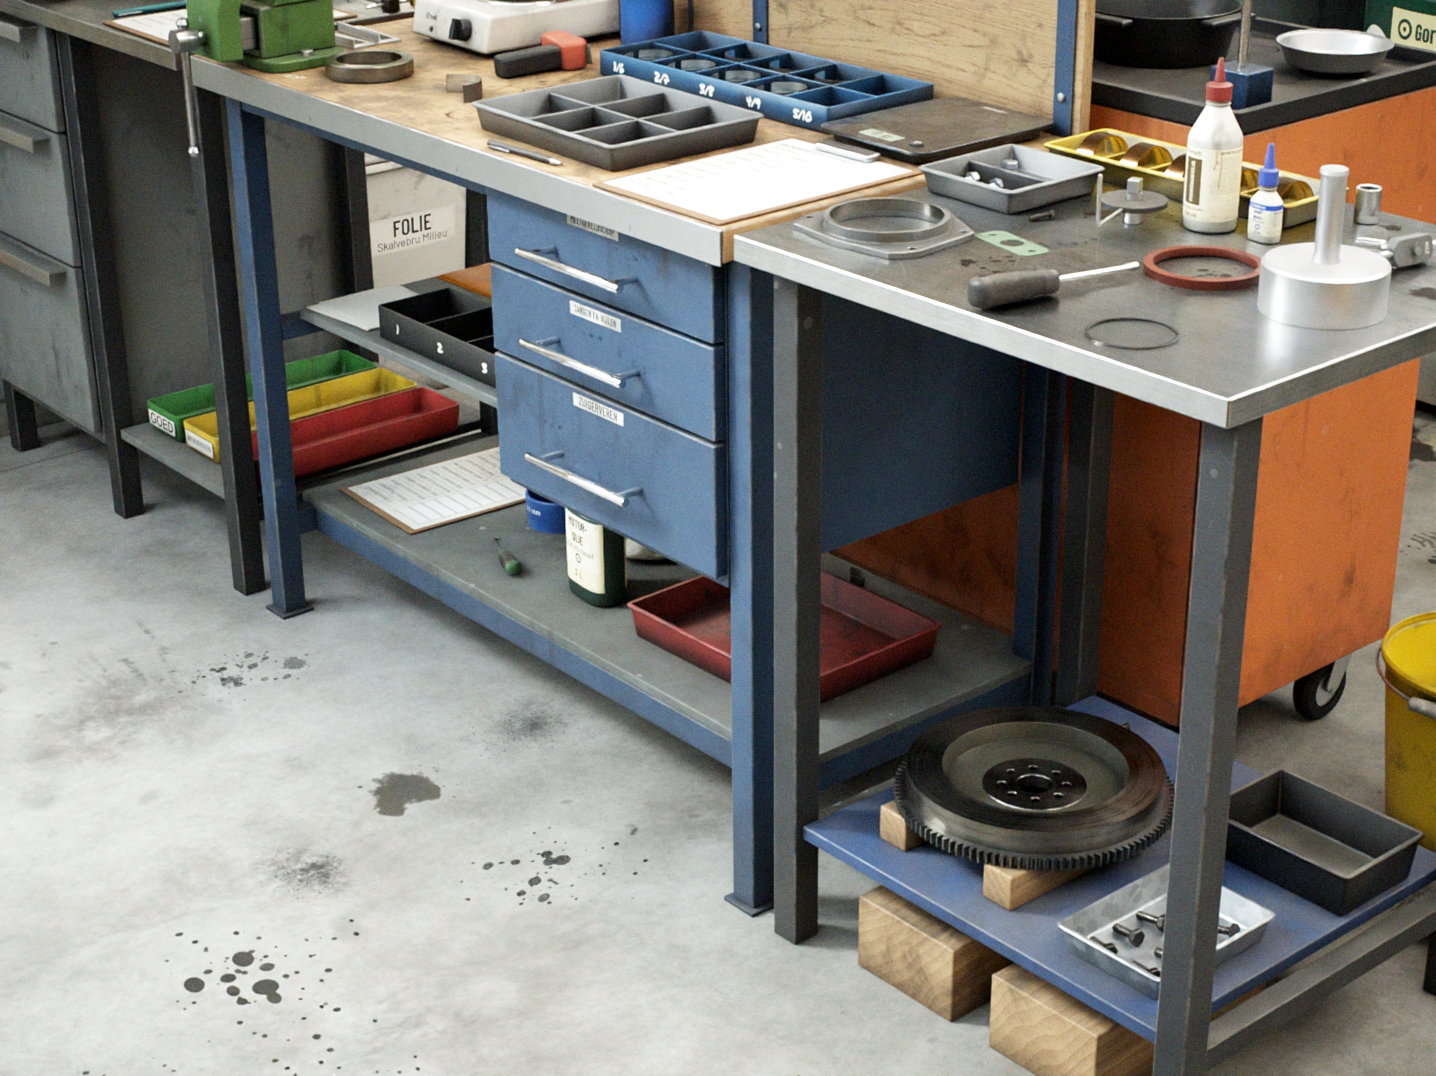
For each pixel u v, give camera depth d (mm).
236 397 3757
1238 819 2831
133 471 4161
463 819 3228
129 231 4061
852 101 3069
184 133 4072
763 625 2860
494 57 3290
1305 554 3210
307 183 4260
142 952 2941
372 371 4229
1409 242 2452
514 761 3373
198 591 3904
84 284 4044
